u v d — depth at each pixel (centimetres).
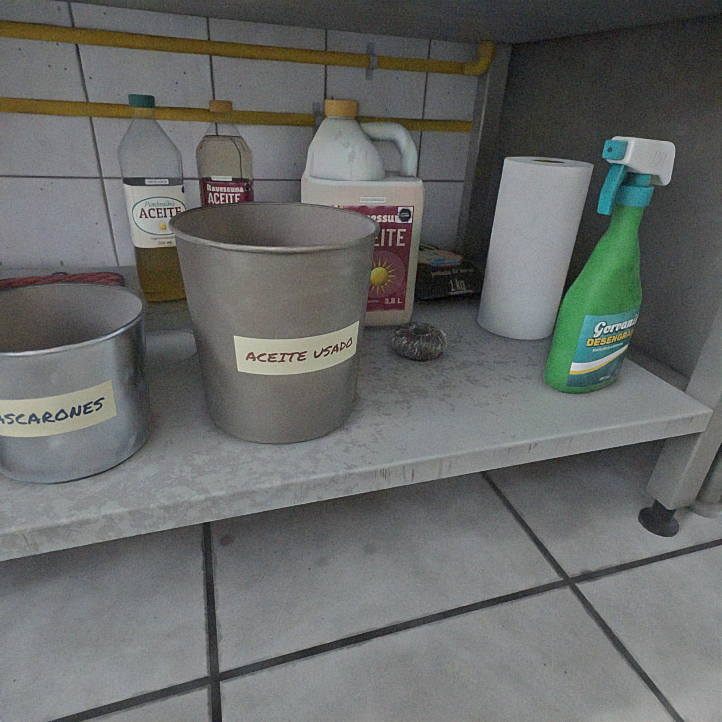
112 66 82.1
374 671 48.8
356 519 66.2
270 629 52.1
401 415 52.4
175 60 84.2
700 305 63.8
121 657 48.9
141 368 42.8
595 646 52.3
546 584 58.7
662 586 59.4
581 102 79.4
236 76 87.8
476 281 85.0
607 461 80.0
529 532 65.7
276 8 68.2
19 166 84.3
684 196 64.5
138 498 40.0
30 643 49.8
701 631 54.6
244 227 52.0
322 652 50.2
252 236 52.7
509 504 70.1
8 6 75.4
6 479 41.3
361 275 42.9
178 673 47.8
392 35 89.1
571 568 61.0
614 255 52.2
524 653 51.2
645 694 48.4
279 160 96.0
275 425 45.4
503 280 69.0
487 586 58.0
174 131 88.7
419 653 50.6
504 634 52.9
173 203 71.6
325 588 56.7
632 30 69.6
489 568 60.3
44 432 38.0
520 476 75.6
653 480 65.8
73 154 85.8
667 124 65.8
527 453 50.4
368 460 45.6
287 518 65.7
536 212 63.4
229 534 62.9
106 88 83.1
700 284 63.6
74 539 38.7
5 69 78.4
